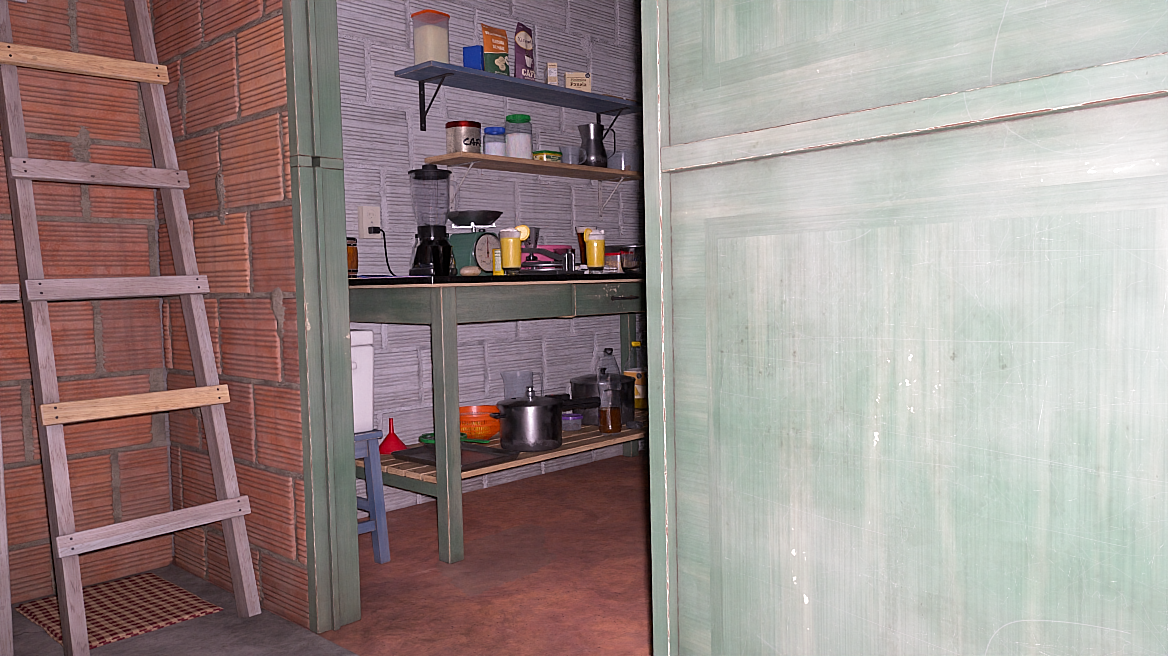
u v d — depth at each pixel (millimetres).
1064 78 850
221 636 2127
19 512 2398
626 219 4174
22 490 2400
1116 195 837
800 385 1121
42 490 2434
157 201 2620
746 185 1178
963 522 966
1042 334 891
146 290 2197
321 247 2086
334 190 2121
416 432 3328
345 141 3080
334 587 2134
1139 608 839
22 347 2393
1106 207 841
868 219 1036
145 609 2295
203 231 2424
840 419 1078
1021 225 901
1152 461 823
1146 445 826
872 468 1048
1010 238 910
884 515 1039
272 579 2266
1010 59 907
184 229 2325
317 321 2096
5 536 1925
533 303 2849
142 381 2615
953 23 949
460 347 3468
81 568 2510
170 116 2520
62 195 2454
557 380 3867
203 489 2516
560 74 3834
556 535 2893
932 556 996
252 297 2263
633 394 3589
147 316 2623
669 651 1316
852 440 1067
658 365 1297
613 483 3612
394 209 3233
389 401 3237
